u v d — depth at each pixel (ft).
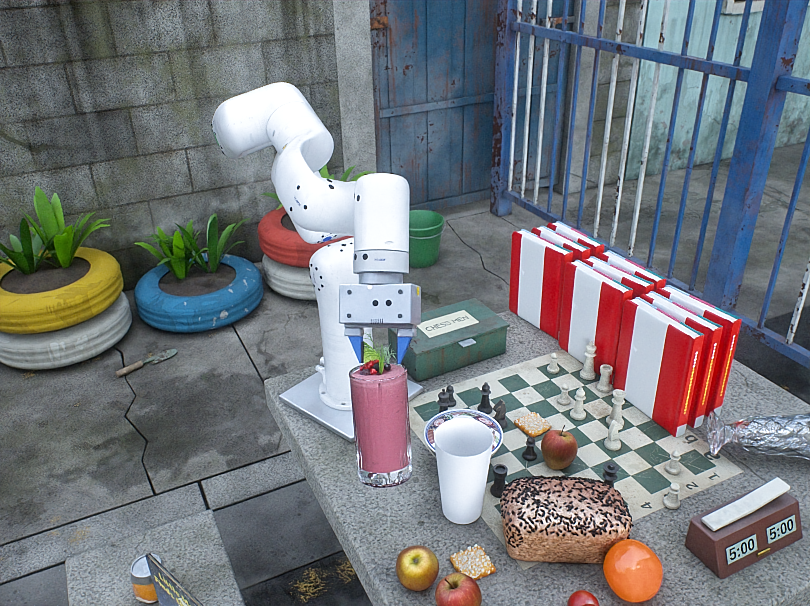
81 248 9.845
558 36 10.536
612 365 4.512
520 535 3.254
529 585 3.252
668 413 4.099
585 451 4.029
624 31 12.986
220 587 4.433
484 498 3.734
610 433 3.996
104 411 8.346
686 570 3.299
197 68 10.040
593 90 10.199
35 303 8.597
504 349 4.903
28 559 6.453
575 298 4.666
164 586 3.819
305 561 6.342
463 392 4.549
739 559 3.284
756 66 7.616
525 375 4.692
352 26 10.727
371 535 3.538
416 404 4.454
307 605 5.941
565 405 4.401
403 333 3.064
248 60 10.297
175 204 10.750
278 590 6.080
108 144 9.963
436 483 3.843
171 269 10.277
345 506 3.714
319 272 3.949
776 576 3.256
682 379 3.943
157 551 4.698
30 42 9.027
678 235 9.399
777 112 7.750
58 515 6.917
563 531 3.211
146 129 10.097
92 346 9.135
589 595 3.042
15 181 9.651
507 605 3.163
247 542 6.552
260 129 3.658
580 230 11.230
